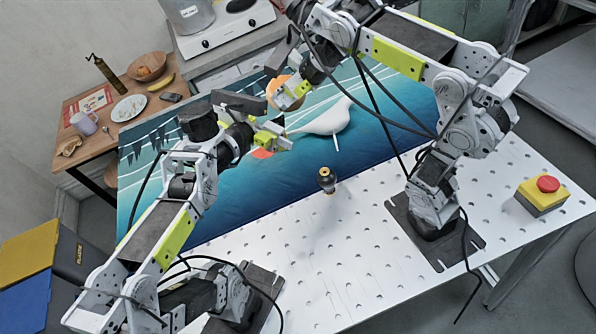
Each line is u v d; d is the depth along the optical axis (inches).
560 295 53.66
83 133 63.30
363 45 19.31
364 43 19.13
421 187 24.39
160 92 66.92
